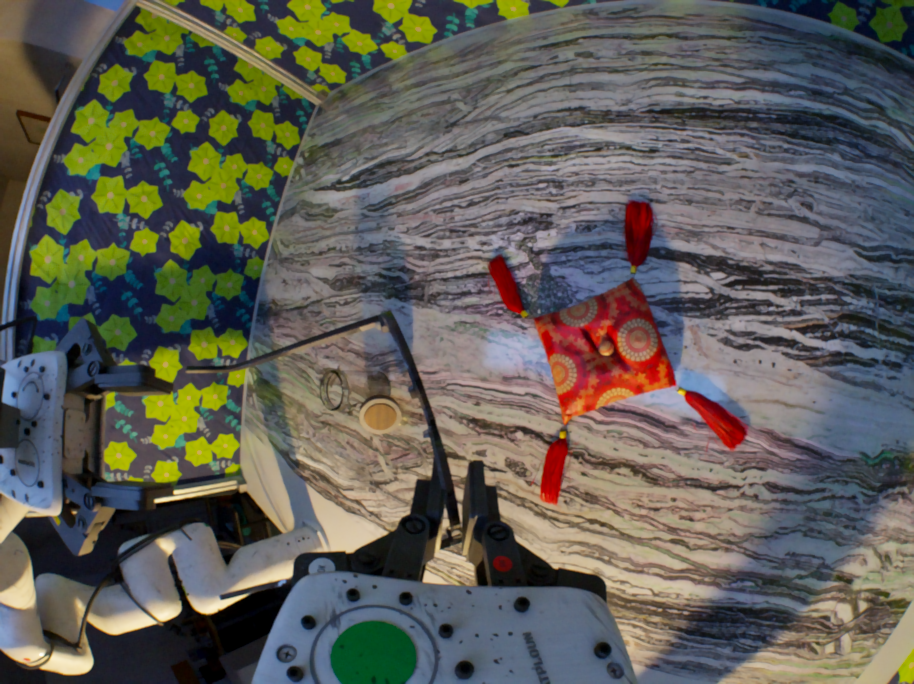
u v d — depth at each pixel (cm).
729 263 27.0
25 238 24.6
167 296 58.7
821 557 17.1
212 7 34.6
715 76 25.7
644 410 31.5
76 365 12.2
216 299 70.6
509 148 42.2
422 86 53.3
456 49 49.6
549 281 38.3
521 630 6.2
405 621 6.3
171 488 12.5
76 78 20.5
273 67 60.1
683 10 26.2
